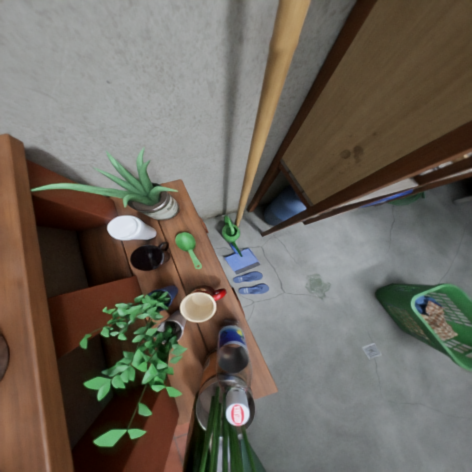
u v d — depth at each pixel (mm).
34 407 155
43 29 176
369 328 1042
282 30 168
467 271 1139
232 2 193
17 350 168
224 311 411
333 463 866
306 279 1128
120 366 195
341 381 965
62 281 379
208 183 650
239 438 895
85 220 406
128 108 281
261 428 907
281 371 980
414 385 959
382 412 924
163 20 193
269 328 1044
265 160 591
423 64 192
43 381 165
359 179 325
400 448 881
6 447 147
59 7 165
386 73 224
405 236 1211
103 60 213
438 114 197
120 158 390
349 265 1153
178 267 441
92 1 167
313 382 964
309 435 898
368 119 266
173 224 476
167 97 280
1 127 257
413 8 181
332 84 294
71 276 406
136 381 371
